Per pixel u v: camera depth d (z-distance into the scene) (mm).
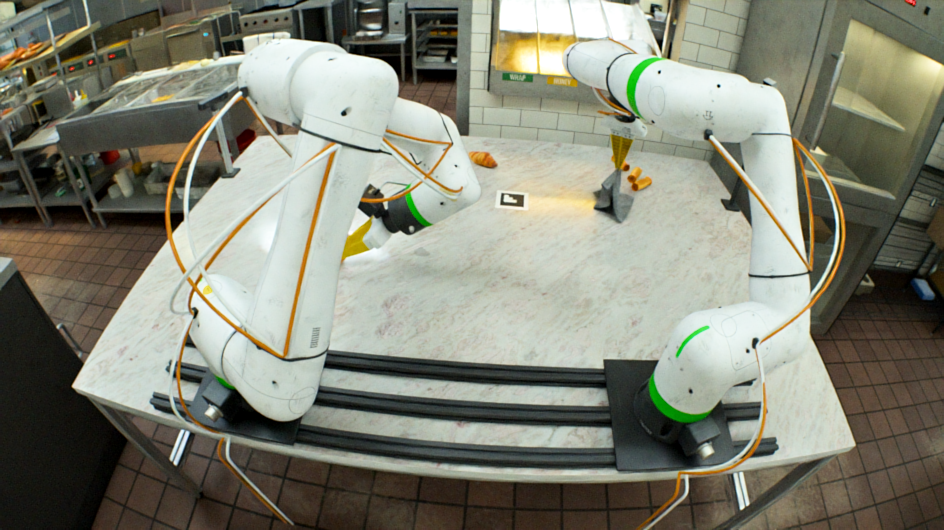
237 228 459
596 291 1098
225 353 590
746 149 689
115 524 1097
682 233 1298
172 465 1119
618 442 754
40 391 935
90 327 1782
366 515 1311
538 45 1764
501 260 1173
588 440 796
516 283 1110
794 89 1145
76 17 4001
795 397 845
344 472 1423
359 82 471
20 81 3752
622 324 1018
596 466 745
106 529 1071
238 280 1082
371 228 986
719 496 1346
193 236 1217
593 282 1121
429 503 1361
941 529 1007
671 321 1026
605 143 1850
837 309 1642
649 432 759
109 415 863
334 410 826
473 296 1073
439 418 822
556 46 1826
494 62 1639
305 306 542
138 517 1146
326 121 479
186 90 1890
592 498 1379
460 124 1845
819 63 990
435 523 1308
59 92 2113
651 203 1414
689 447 698
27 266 2100
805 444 751
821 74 1002
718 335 619
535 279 1123
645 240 1261
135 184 2510
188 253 1156
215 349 594
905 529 1063
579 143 1863
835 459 1386
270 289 532
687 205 1421
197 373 822
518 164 1560
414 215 944
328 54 503
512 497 1387
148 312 975
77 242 2312
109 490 1191
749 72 1431
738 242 1280
